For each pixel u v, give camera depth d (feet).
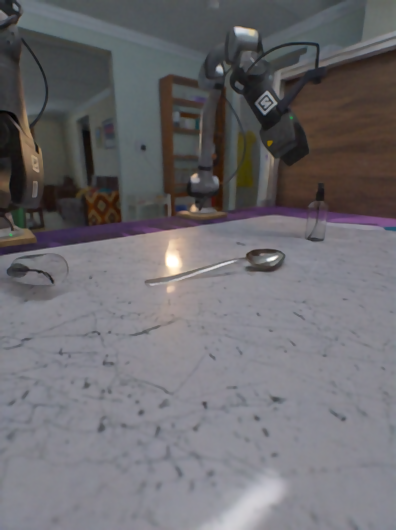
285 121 2.081
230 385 0.759
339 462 0.557
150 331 1.017
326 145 3.858
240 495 0.501
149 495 0.502
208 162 3.301
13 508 0.483
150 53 9.864
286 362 0.849
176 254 1.962
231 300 1.259
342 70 3.530
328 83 3.689
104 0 7.549
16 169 1.315
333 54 3.461
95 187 18.261
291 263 1.761
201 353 0.893
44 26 7.905
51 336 0.988
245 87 2.233
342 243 2.244
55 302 1.246
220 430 0.627
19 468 0.548
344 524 0.460
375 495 0.500
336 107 3.666
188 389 0.745
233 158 12.377
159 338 0.974
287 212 3.969
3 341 0.960
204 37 9.652
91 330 1.025
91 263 1.775
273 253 1.762
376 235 2.517
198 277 1.534
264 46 9.948
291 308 1.184
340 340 0.959
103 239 2.421
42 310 1.174
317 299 1.266
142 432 0.623
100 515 0.473
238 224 3.064
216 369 0.820
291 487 0.514
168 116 10.212
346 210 3.808
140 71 9.801
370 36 6.589
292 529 0.453
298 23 8.716
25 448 0.588
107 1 7.594
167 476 0.533
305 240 2.345
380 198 3.460
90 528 0.456
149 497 0.499
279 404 0.696
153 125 10.561
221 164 12.167
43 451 0.581
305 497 0.498
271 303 1.229
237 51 2.170
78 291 1.360
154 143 10.757
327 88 3.711
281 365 0.836
